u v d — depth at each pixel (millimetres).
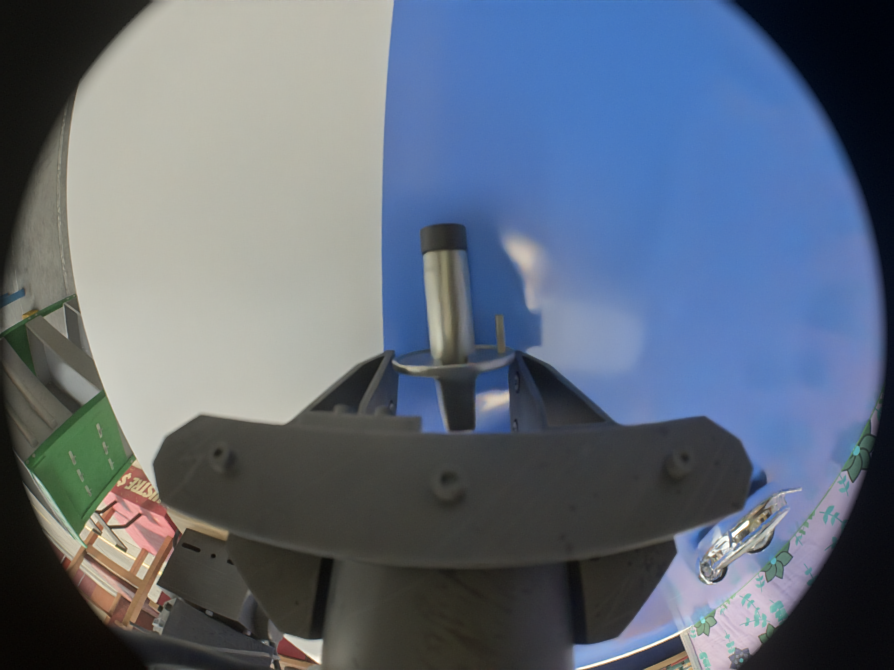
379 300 129
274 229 116
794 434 180
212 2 67
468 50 88
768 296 126
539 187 110
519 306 128
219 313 129
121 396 148
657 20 74
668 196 109
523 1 78
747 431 167
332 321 132
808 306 128
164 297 124
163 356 137
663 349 137
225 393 145
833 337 139
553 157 105
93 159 89
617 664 708
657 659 666
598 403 147
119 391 147
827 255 113
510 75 92
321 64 90
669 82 88
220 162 103
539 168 107
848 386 167
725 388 149
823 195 97
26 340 510
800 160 91
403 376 139
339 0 78
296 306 129
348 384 103
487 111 98
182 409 150
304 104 97
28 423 323
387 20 84
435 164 106
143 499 1101
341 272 124
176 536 219
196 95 88
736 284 124
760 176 100
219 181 106
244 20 76
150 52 71
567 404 99
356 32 85
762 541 204
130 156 94
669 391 147
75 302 758
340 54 89
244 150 102
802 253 114
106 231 107
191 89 87
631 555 56
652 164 104
